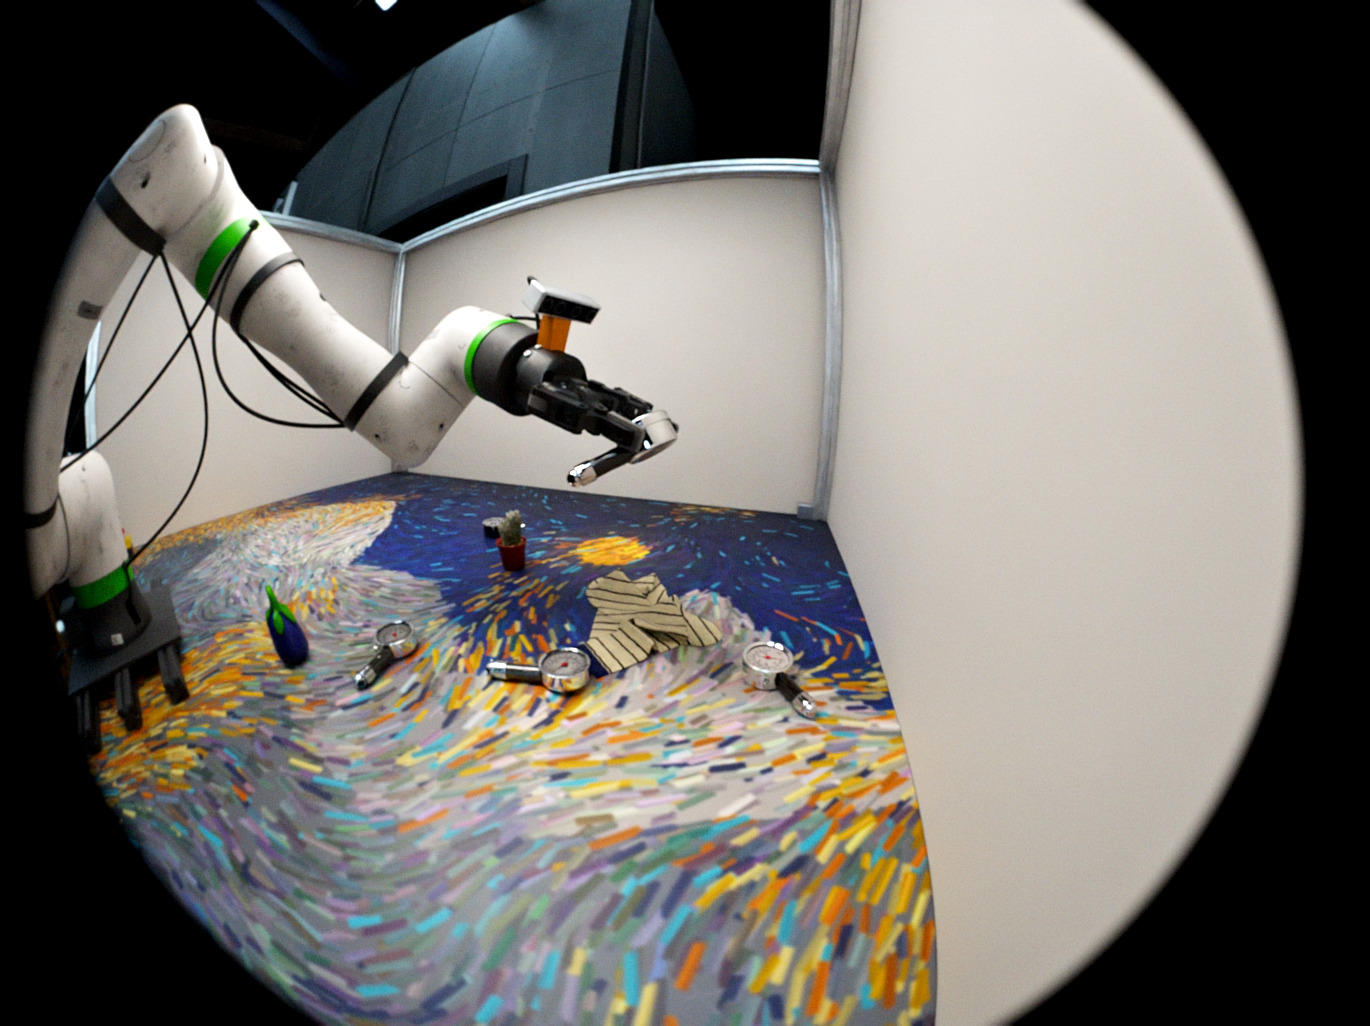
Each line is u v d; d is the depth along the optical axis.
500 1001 0.051
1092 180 0.054
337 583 0.473
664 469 1.067
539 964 0.085
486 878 0.138
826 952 0.088
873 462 0.536
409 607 0.452
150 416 0.351
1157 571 0.055
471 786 0.212
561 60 0.898
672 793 0.231
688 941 0.110
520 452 1.195
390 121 1.173
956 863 0.105
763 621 0.484
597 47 0.850
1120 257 0.059
